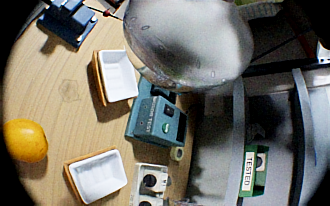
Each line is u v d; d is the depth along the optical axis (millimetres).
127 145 366
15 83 155
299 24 461
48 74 217
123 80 348
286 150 410
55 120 226
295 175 347
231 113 618
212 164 571
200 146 637
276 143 445
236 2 366
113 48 356
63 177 215
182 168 556
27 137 136
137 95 366
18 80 161
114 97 301
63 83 245
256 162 333
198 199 529
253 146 356
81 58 281
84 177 233
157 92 428
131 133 363
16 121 131
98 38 318
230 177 347
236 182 331
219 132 615
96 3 303
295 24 508
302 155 313
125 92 340
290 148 402
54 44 223
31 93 186
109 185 263
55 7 174
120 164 285
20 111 164
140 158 394
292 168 366
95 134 297
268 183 398
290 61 483
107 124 327
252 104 564
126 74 345
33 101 189
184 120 446
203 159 602
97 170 263
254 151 348
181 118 434
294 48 525
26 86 176
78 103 272
